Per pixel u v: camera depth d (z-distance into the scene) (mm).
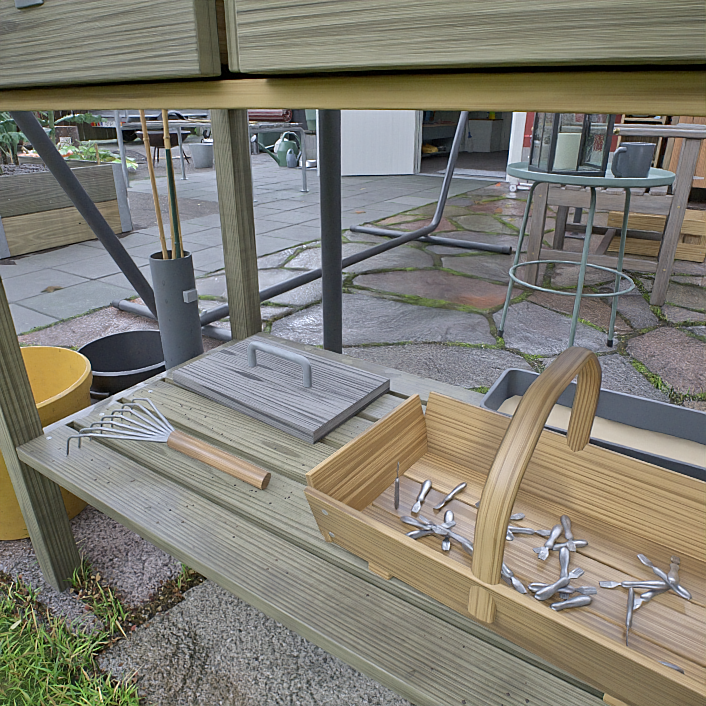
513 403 771
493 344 1714
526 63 212
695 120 3877
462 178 5561
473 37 217
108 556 902
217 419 787
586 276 2403
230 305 1060
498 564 395
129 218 3185
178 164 6841
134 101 363
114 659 731
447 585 448
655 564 511
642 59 190
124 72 333
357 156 5585
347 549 536
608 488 562
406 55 235
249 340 995
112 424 701
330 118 988
